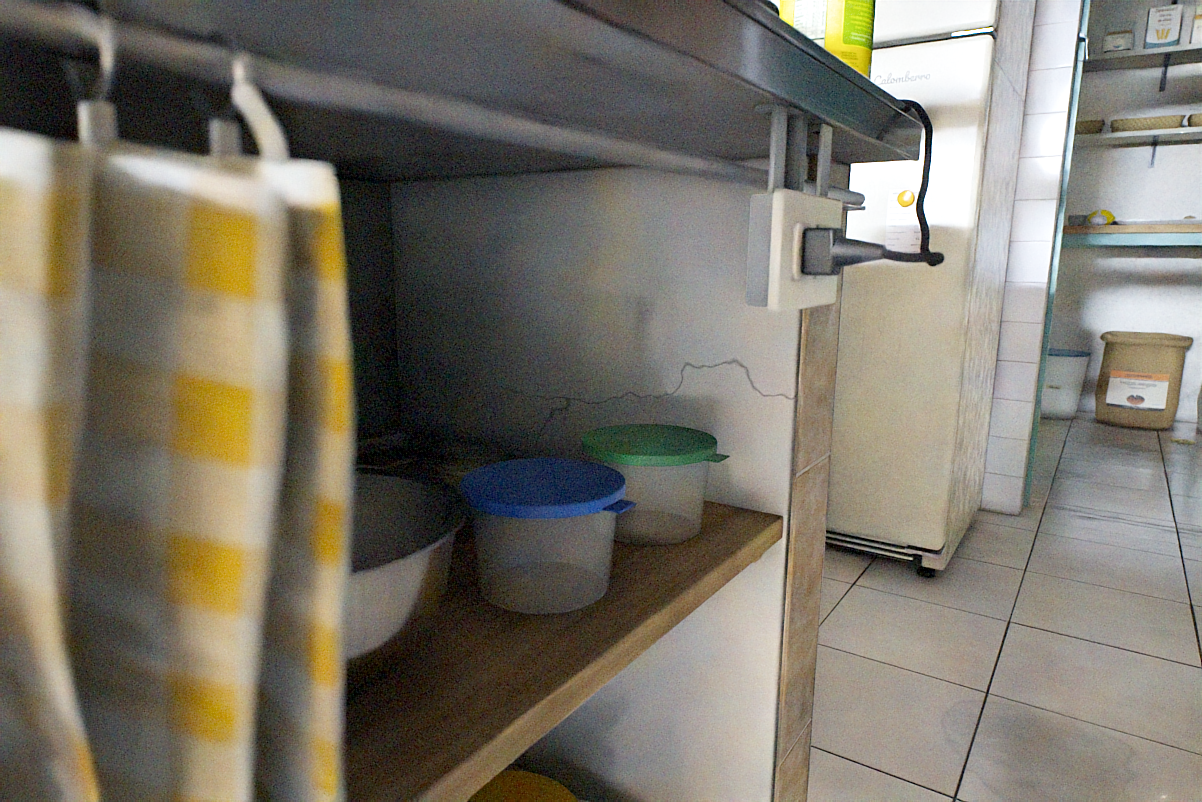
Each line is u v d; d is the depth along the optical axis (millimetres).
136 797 150
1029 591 1718
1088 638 1509
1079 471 2673
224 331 130
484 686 430
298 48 322
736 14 357
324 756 165
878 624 1561
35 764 142
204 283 130
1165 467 2730
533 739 412
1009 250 2119
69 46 163
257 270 131
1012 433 2186
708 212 710
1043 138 2033
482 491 516
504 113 275
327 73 214
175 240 131
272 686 174
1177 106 3328
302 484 154
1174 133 3151
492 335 882
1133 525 2142
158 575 137
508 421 890
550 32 296
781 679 744
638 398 785
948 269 1562
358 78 223
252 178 153
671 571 587
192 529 134
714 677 786
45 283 103
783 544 721
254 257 130
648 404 779
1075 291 3644
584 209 785
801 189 480
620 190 758
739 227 695
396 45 316
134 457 134
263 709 179
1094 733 1210
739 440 728
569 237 801
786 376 692
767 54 391
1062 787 1087
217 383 130
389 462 824
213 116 195
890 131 601
